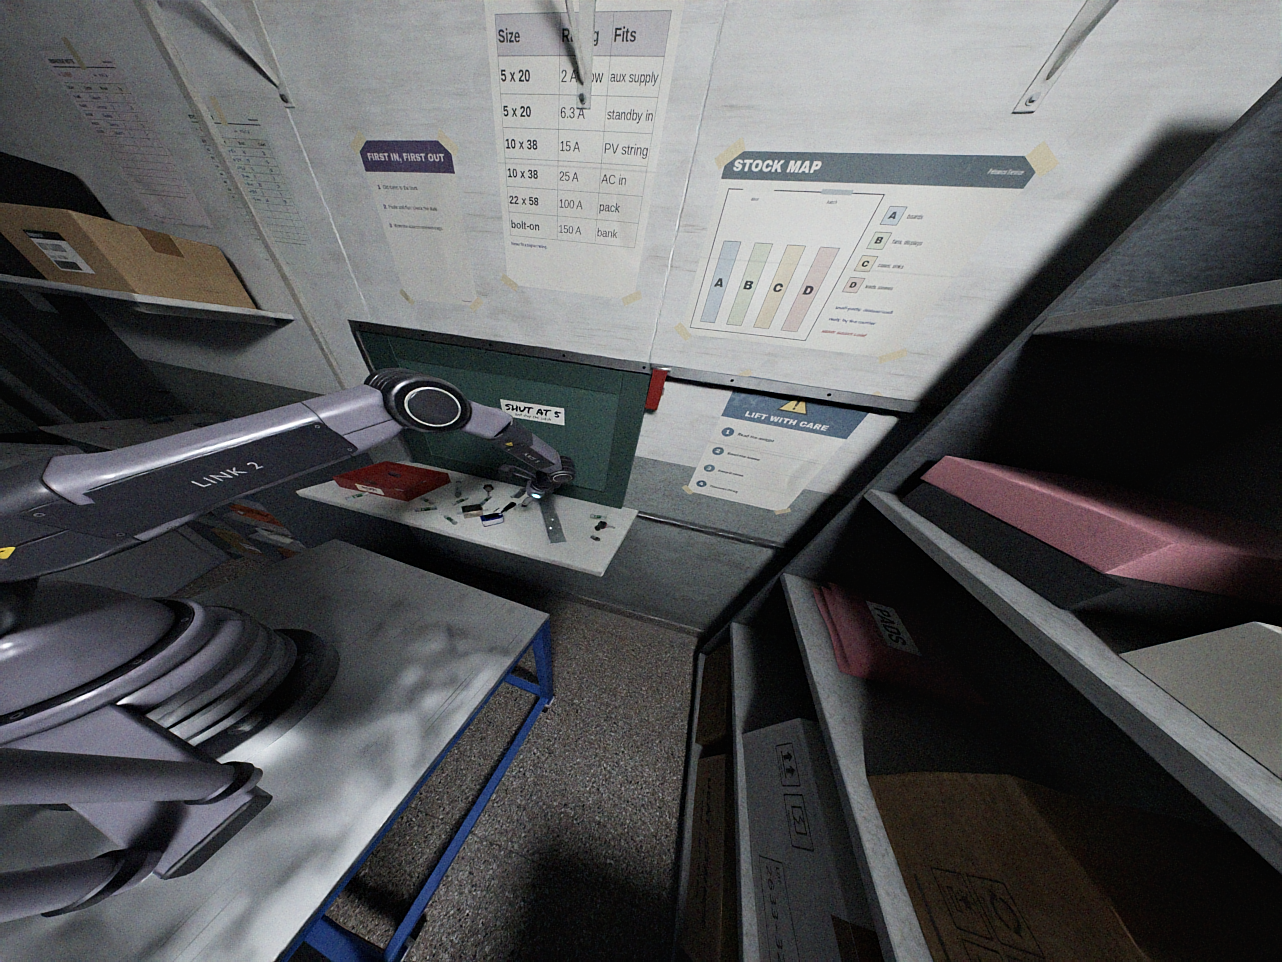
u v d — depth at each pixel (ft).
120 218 2.449
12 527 0.560
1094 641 0.823
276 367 3.133
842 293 1.596
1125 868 0.714
